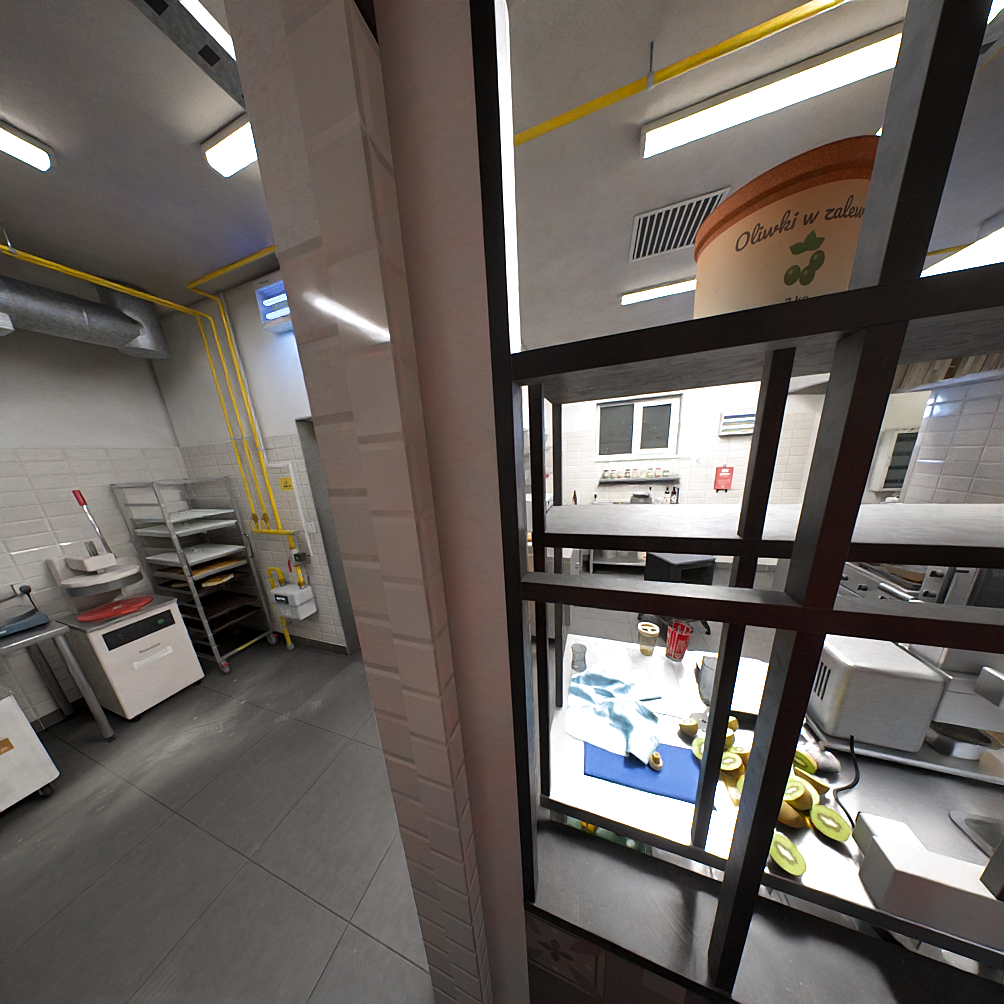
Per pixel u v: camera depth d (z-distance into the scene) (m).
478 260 0.324
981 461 1.840
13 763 1.496
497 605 0.436
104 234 1.525
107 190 1.294
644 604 0.363
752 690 0.929
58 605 2.141
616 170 1.355
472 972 0.663
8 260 1.659
